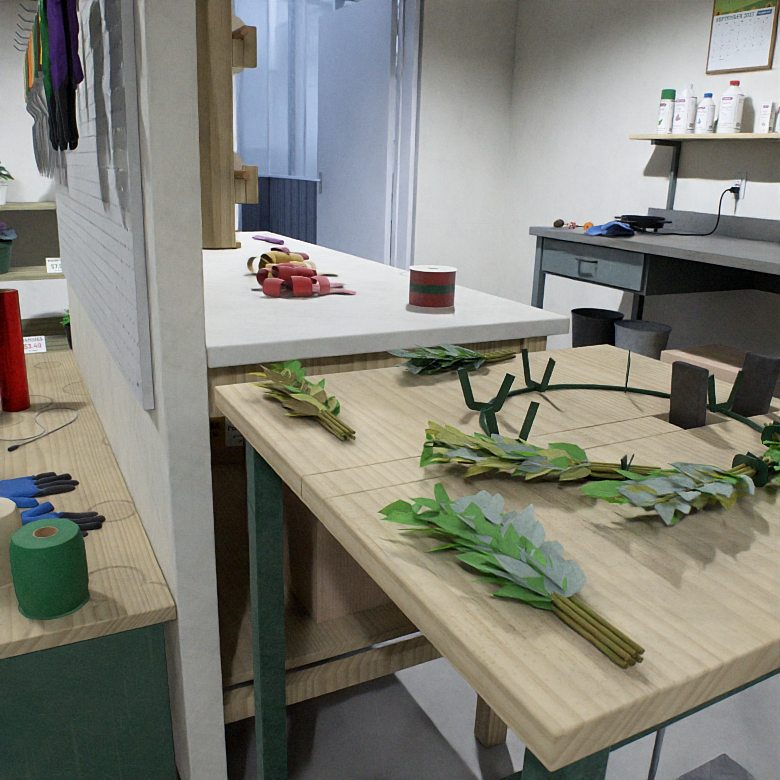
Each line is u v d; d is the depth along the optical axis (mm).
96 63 1103
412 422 767
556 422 780
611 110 3698
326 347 1046
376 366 1127
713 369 2594
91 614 1013
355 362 1108
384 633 1335
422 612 454
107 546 1195
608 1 3624
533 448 642
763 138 2767
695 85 3233
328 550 1320
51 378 2091
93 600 1046
